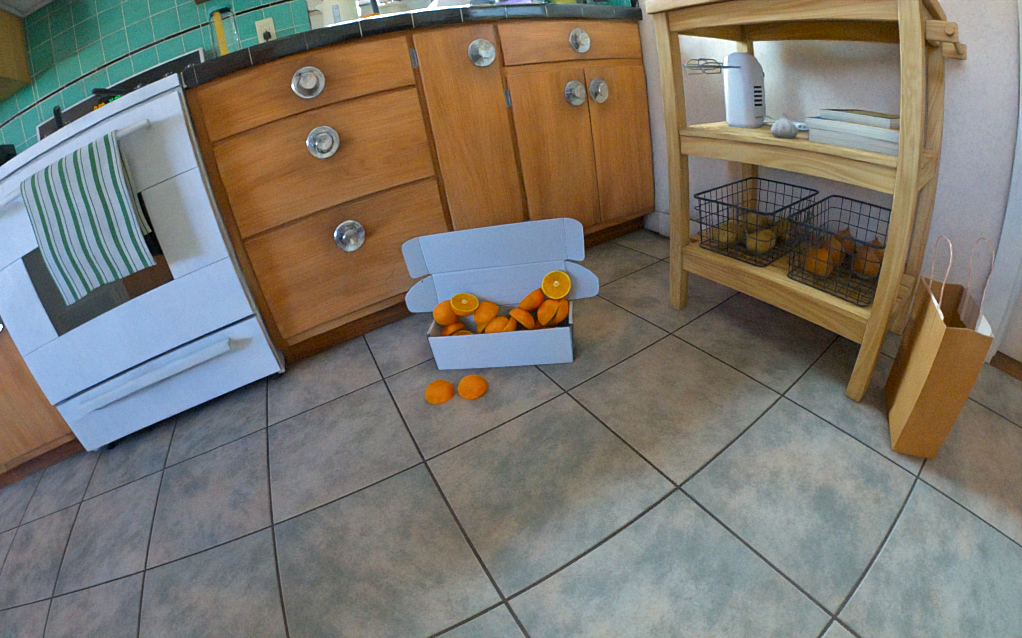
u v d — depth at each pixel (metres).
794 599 0.405
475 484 0.734
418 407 0.959
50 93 0.848
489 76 1.121
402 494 0.735
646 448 0.729
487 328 1.016
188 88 0.761
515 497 0.693
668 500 0.619
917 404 0.480
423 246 1.038
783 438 0.658
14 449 0.736
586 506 0.648
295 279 1.086
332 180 1.038
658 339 1.023
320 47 0.892
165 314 0.881
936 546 0.355
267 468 0.838
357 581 0.576
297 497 0.753
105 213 0.677
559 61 1.208
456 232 1.006
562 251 0.994
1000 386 0.516
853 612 0.348
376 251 1.170
